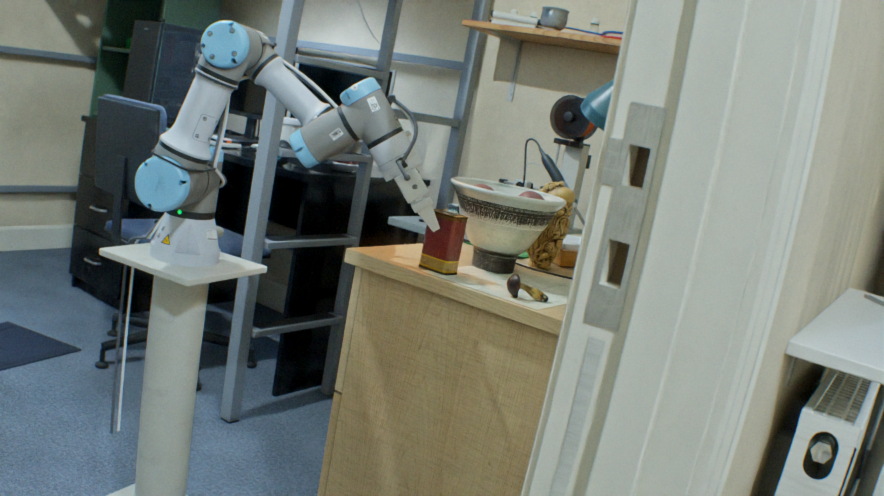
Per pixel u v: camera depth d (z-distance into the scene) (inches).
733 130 20.63
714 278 21.14
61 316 115.31
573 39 96.35
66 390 90.79
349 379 53.25
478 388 47.51
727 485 28.01
